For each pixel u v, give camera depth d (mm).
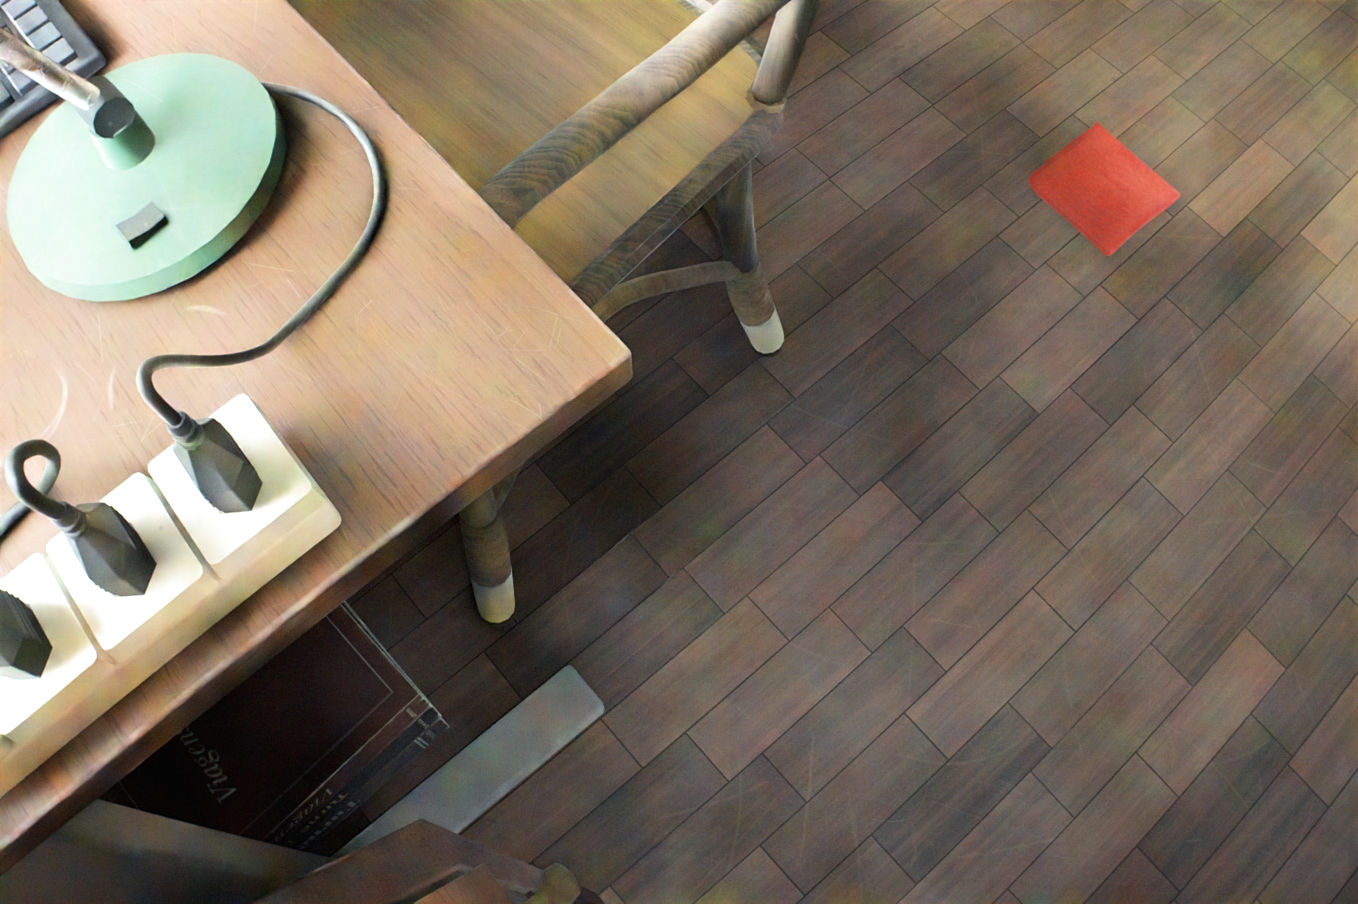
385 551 439
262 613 420
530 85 905
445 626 1188
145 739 406
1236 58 1530
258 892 799
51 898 541
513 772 1085
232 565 395
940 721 1140
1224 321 1337
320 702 1004
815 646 1175
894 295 1352
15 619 358
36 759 386
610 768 1125
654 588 1204
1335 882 1054
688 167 866
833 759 1126
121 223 463
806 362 1315
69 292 471
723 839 1094
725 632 1183
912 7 1561
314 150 513
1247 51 1537
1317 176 1437
